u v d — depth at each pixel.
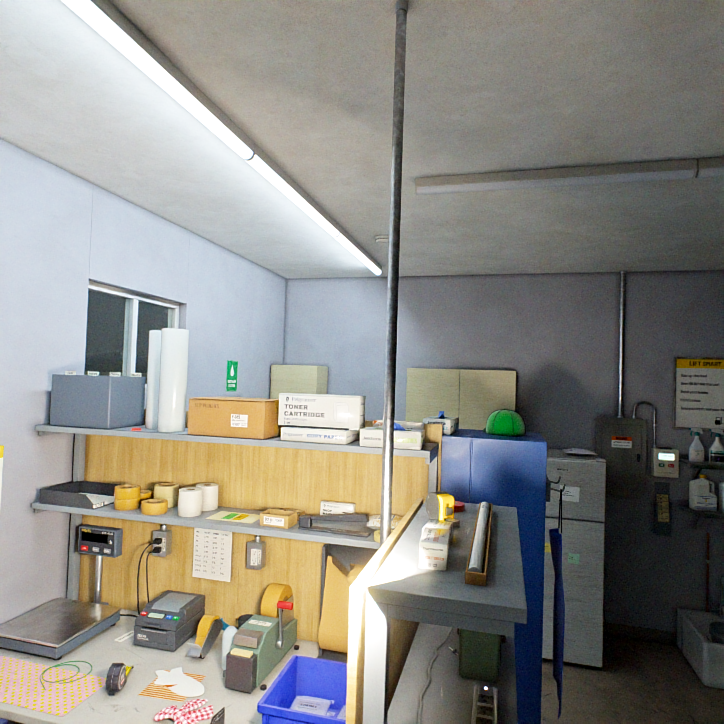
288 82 1.789
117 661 2.170
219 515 2.351
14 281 2.382
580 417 4.564
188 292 3.689
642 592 4.390
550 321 4.656
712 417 4.300
